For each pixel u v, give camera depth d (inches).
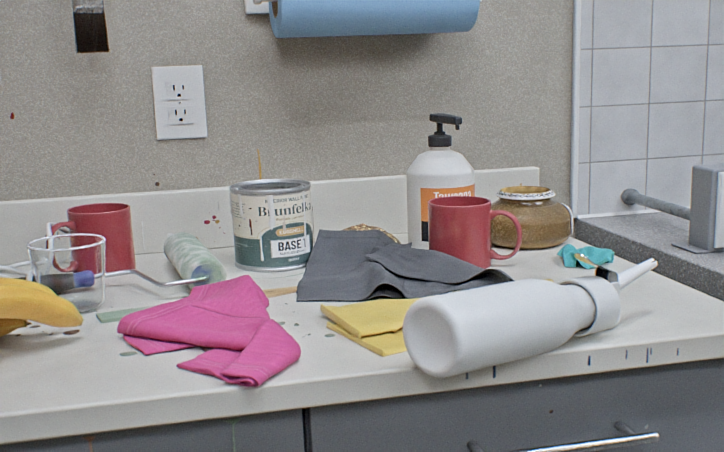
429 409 37.14
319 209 56.90
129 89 53.51
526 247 53.01
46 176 53.50
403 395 35.53
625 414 39.36
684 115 61.78
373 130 57.41
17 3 51.13
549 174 60.82
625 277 38.84
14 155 52.84
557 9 58.47
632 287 45.16
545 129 60.06
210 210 55.34
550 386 38.21
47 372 35.96
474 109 58.64
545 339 34.68
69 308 38.28
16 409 32.43
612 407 39.13
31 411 32.34
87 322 42.15
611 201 61.92
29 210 52.93
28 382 34.96
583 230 60.93
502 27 57.89
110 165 54.19
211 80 54.47
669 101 61.29
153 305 43.96
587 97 59.87
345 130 57.00
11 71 51.83
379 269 46.12
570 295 35.96
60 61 52.31
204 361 36.02
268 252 49.78
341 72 56.16
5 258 53.20
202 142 55.14
